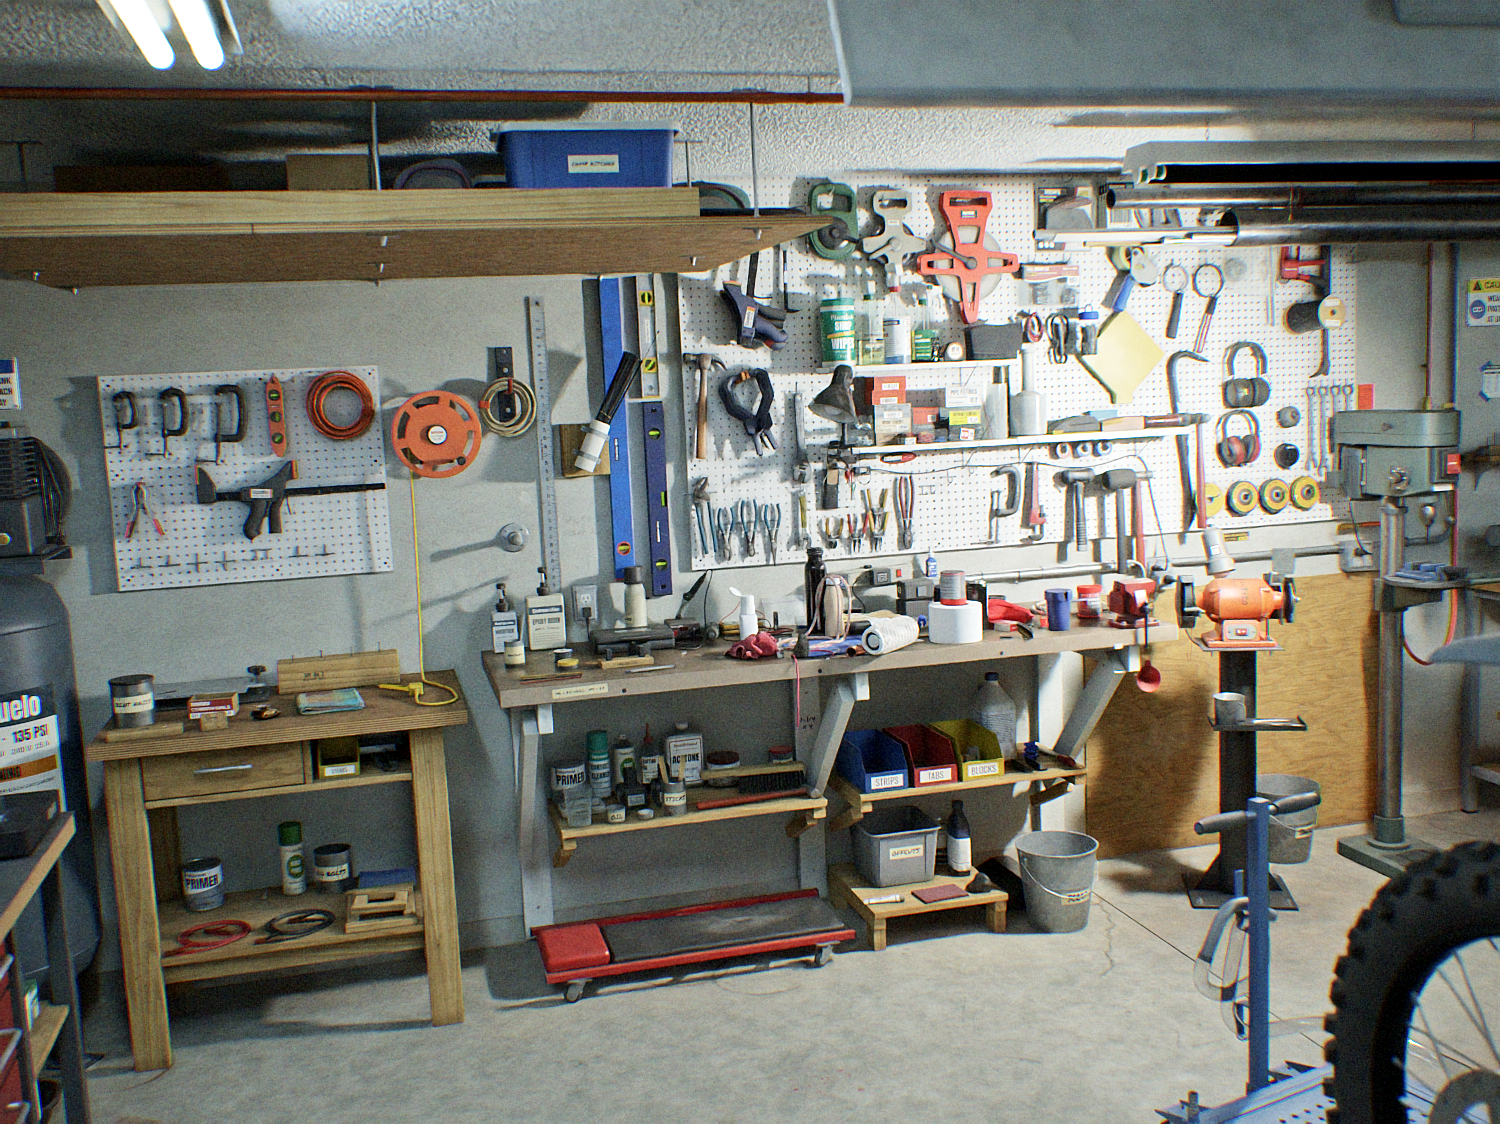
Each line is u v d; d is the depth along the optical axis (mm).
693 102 2979
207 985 4305
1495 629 5392
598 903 4599
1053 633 4266
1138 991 3987
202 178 3585
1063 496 4838
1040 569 4836
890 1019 3883
